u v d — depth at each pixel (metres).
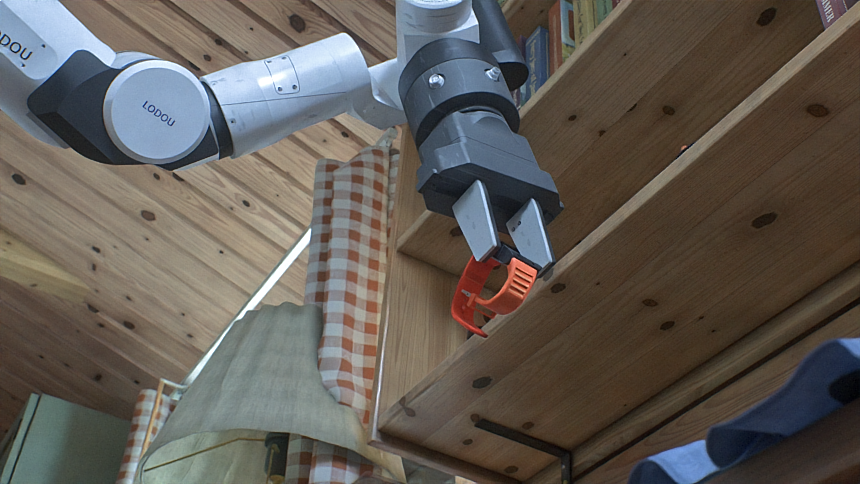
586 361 1.104
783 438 0.346
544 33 1.362
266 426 1.251
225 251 2.127
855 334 0.933
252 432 1.568
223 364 1.387
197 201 2.061
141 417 2.182
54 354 2.539
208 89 0.834
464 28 0.886
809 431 0.330
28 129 0.783
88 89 0.753
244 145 0.845
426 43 0.882
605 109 1.210
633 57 1.151
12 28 0.739
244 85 0.835
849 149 0.857
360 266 1.479
